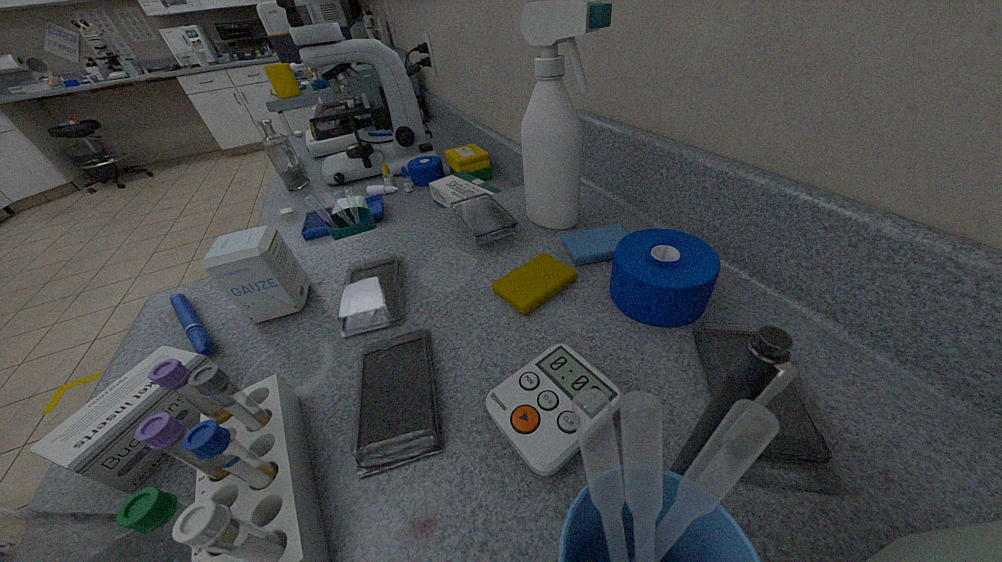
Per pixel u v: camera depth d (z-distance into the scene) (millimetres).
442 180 775
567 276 347
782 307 309
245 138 3814
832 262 270
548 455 210
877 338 259
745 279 340
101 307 1868
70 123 3108
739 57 299
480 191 713
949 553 123
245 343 330
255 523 182
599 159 496
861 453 210
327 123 1359
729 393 124
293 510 182
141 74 3370
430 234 460
